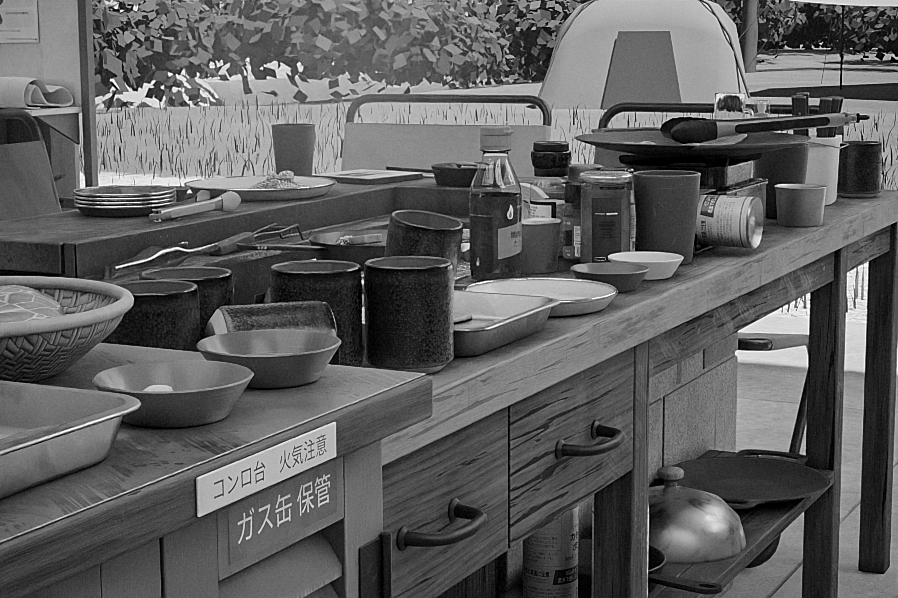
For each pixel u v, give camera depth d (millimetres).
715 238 2278
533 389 1631
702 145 2313
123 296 1118
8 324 1016
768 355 5361
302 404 1021
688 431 2853
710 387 2945
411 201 3299
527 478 1670
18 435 852
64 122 4948
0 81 4881
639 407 1944
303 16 23723
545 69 40012
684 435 2835
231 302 1453
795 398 4741
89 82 4974
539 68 39971
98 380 984
